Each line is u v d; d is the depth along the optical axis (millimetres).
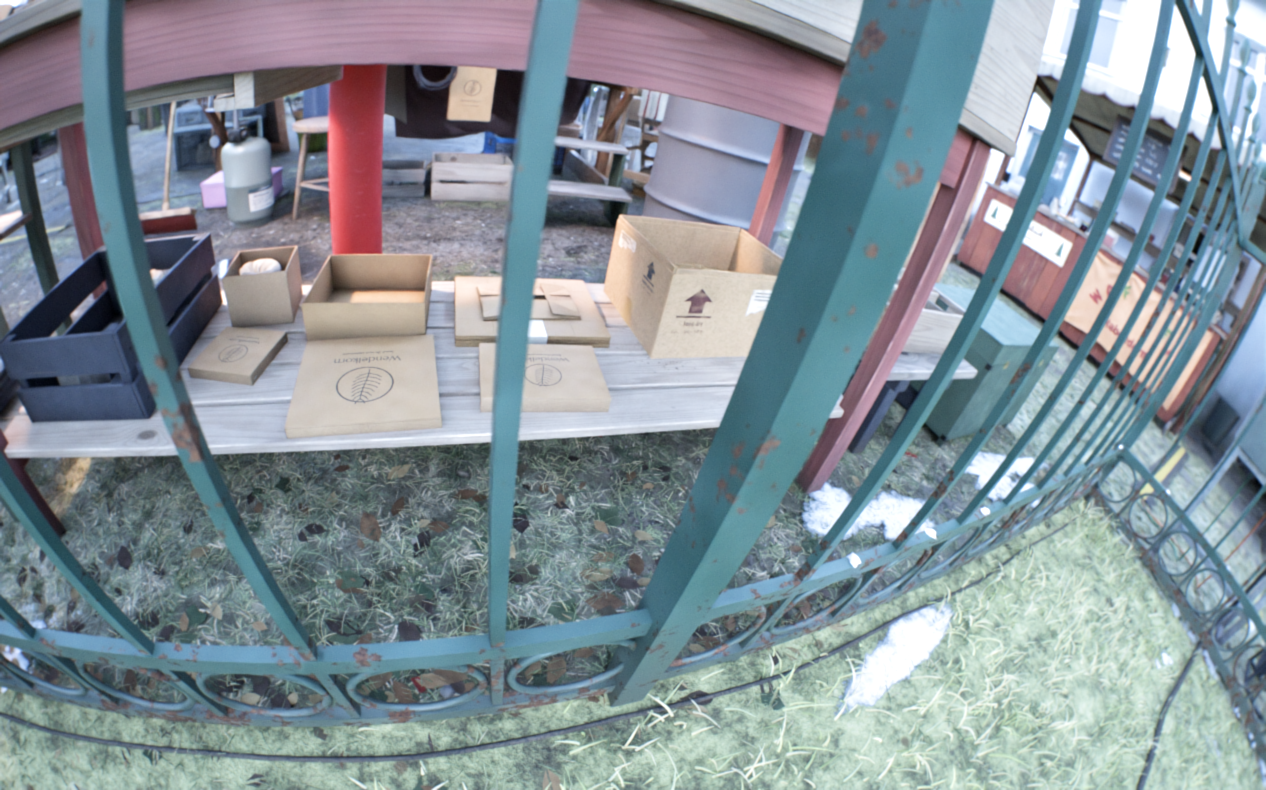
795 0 399
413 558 792
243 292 788
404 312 846
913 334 1103
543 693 582
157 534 668
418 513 870
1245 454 723
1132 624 826
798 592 590
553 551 865
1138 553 1080
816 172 255
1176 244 3035
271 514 783
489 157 2543
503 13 384
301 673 396
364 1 335
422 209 2192
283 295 828
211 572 655
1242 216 553
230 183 1620
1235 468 2219
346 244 1177
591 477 1029
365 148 1045
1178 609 875
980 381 1206
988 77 497
